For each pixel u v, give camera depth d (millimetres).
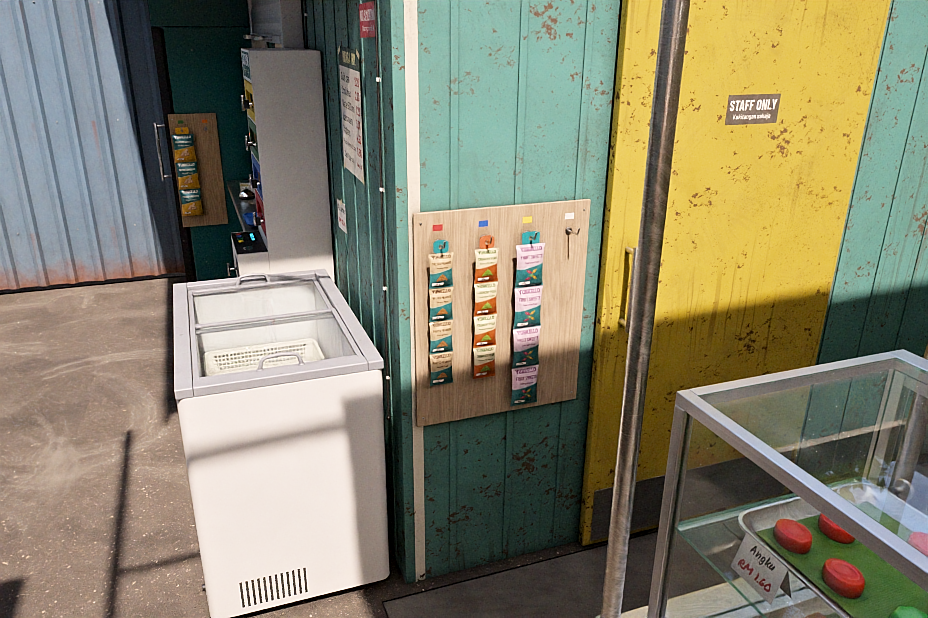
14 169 4930
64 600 2419
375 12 1903
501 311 2222
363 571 2413
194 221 4517
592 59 2055
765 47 2181
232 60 4285
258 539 2230
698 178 2264
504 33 1942
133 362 4132
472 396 2295
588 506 2599
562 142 2113
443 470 2380
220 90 4320
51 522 2798
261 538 2232
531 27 1961
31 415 3564
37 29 4708
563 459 2537
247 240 3070
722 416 929
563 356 2364
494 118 2016
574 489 2612
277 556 2275
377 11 1919
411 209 2025
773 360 2663
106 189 5177
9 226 5049
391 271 2145
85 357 4192
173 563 2588
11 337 4456
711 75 2151
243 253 2894
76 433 3408
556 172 2140
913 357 1099
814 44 2238
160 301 5049
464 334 2205
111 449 3282
